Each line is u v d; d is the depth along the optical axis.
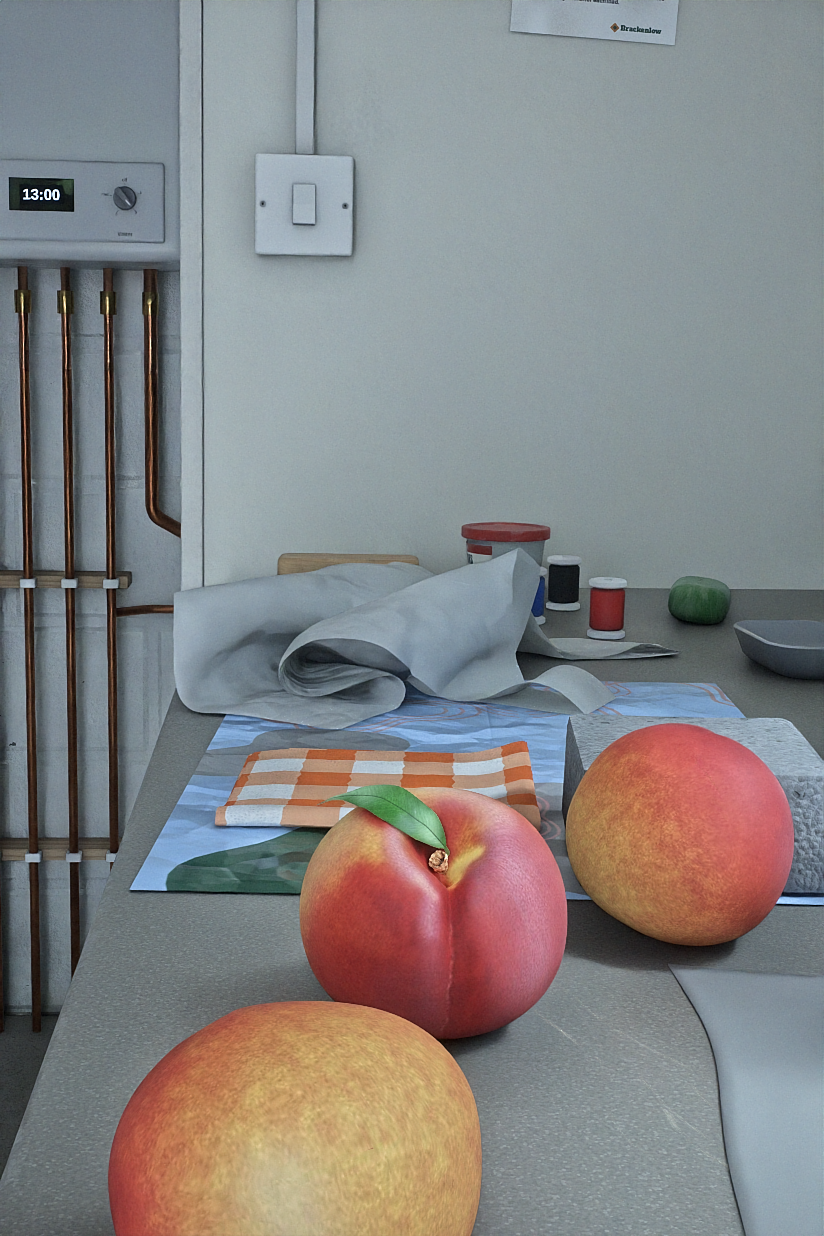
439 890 0.459
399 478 1.479
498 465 1.483
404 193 1.439
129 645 2.646
